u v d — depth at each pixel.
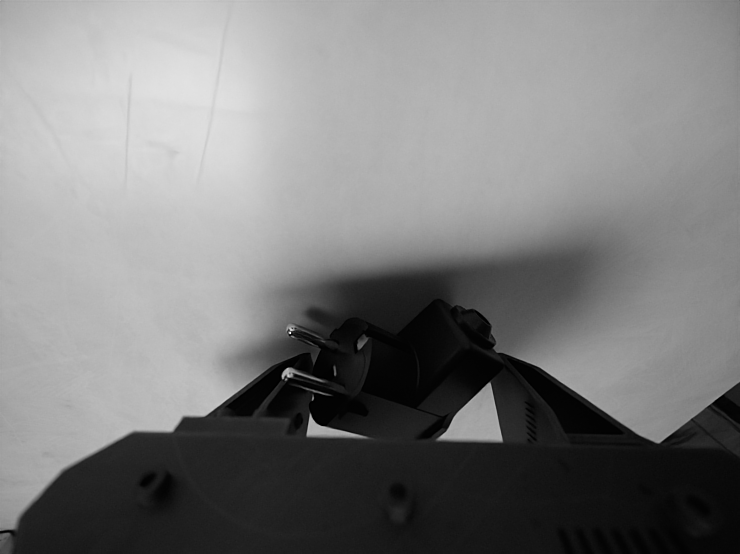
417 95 0.078
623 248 0.126
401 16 0.068
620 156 0.100
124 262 0.089
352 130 0.080
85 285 0.091
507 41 0.075
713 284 0.154
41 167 0.072
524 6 0.072
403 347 0.110
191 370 0.119
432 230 0.103
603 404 0.215
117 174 0.076
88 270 0.088
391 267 0.109
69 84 0.064
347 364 0.100
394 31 0.070
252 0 0.062
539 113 0.087
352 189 0.089
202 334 0.110
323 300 0.111
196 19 0.062
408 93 0.078
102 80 0.065
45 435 0.124
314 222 0.093
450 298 0.124
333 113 0.077
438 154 0.088
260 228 0.091
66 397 0.115
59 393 0.113
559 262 0.124
